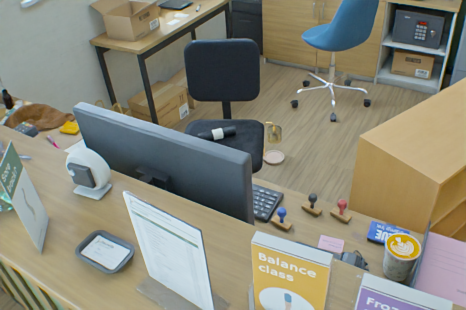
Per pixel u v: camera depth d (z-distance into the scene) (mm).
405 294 432
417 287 940
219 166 887
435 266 982
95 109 1056
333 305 658
